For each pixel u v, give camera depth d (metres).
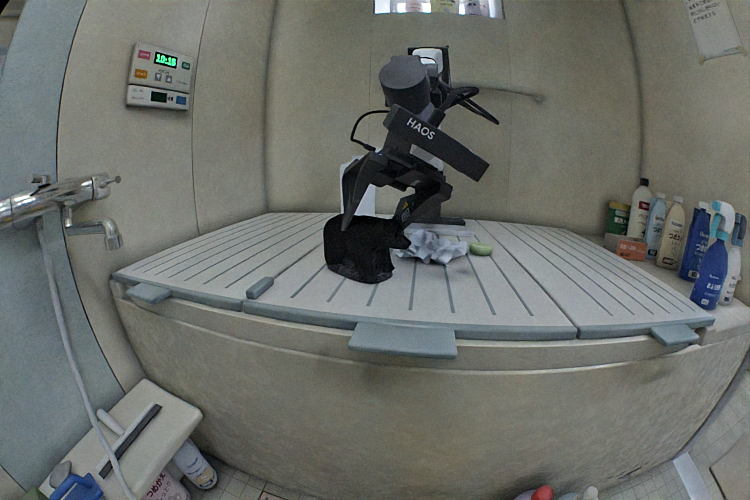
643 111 0.592
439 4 0.692
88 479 0.106
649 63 0.453
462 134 0.796
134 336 0.361
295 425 0.332
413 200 0.351
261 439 0.374
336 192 0.925
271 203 0.974
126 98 0.289
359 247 0.335
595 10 0.487
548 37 0.604
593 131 0.696
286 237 0.581
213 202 0.671
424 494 0.369
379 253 0.358
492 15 0.723
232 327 0.286
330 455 0.350
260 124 0.841
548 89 0.683
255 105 0.782
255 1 0.563
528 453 0.294
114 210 0.339
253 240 0.558
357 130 0.842
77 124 0.194
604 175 0.740
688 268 0.361
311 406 0.308
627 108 0.621
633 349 0.218
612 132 0.676
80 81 0.159
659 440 0.272
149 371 0.395
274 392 0.311
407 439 0.305
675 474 0.249
